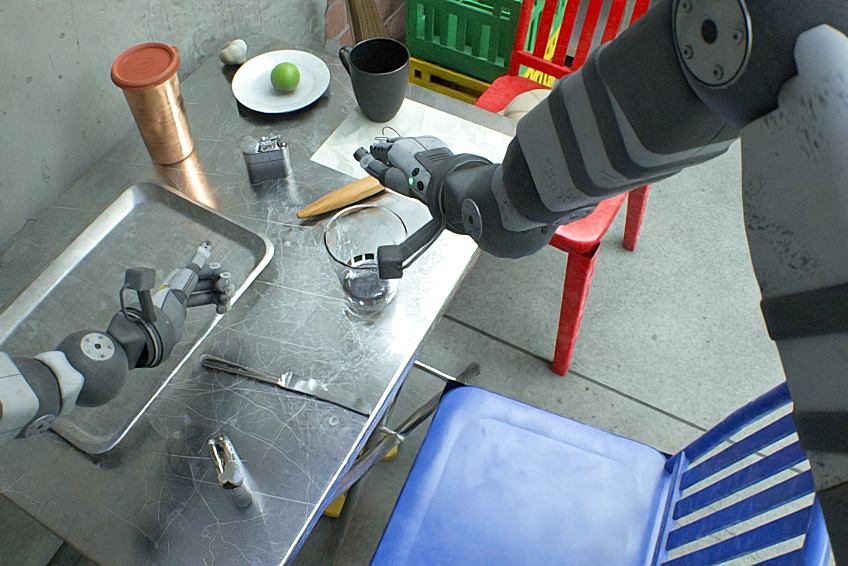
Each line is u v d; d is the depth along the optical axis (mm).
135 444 754
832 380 227
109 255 897
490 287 1747
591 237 1332
